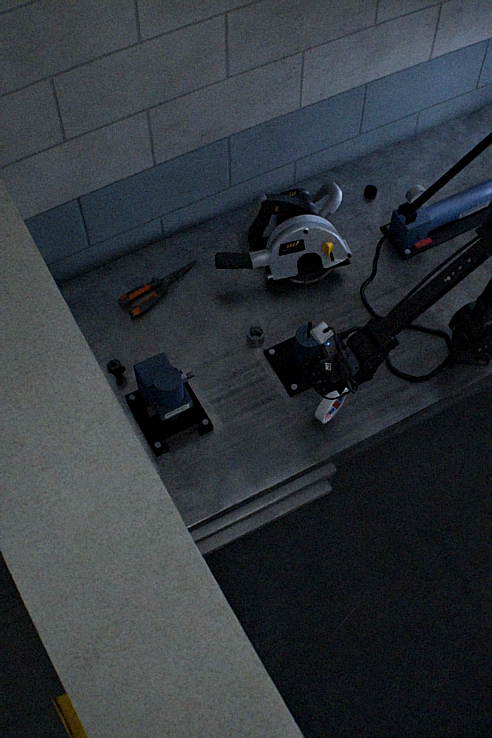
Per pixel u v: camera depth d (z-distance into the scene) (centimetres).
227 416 229.7
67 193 220.6
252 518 241.8
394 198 261.5
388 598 298.4
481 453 322.3
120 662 75.4
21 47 178.6
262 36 209.3
